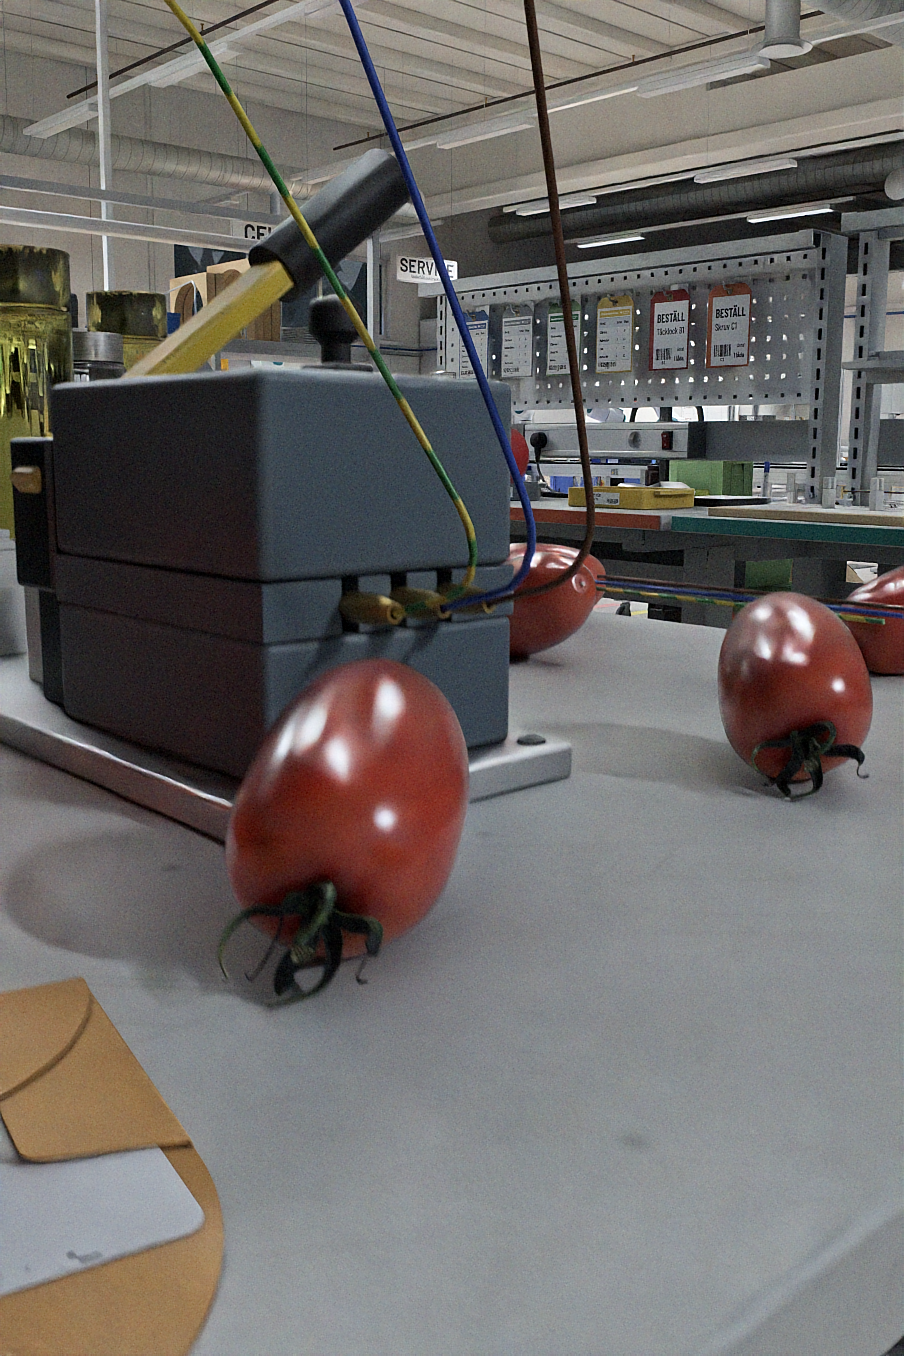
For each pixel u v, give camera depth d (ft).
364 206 1.649
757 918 0.937
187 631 1.203
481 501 1.258
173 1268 0.527
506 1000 0.796
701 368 8.548
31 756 1.413
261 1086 0.685
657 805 1.235
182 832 1.139
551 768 1.310
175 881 1.010
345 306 0.988
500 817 1.192
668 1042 0.740
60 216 16.282
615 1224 0.564
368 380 1.144
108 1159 0.605
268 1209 0.573
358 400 1.137
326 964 0.804
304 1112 0.659
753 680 1.285
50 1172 0.593
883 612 1.760
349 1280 0.524
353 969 0.842
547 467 30.871
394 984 0.819
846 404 47.151
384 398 1.157
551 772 1.311
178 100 53.891
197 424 1.143
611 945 0.885
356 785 0.801
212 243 17.874
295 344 17.500
